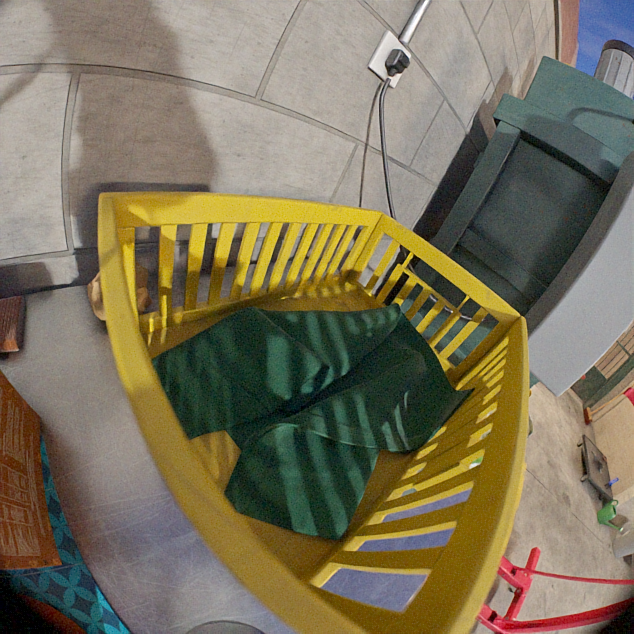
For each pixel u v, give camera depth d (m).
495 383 0.201
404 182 0.629
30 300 0.172
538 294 0.572
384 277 0.982
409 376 0.306
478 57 0.439
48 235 0.182
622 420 1.418
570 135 0.413
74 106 0.130
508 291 0.676
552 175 0.522
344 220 0.354
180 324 0.260
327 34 0.244
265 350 0.253
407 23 0.277
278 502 0.149
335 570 0.104
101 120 0.162
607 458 1.253
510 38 0.439
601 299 0.295
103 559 0.057
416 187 0.688
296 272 0.359
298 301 0.388
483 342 0.331
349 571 0.120
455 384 0.354
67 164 0.161
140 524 0.097
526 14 0.378
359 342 0.318
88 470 0.105
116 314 0.074
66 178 0.168
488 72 0.509
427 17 0.286
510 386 0.161
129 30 0.115
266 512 0.140
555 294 0.406
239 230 0.400
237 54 0.208
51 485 0.074
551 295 0.431
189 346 0.226
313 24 0.223
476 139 0.742
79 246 0.223
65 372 0.152
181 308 0.256
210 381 0.214
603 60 0.291
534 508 0.877
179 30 0.148
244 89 0.248
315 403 0.248
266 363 0.247
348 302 0.442
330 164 0.431
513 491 0.069
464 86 0.496
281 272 0.335
